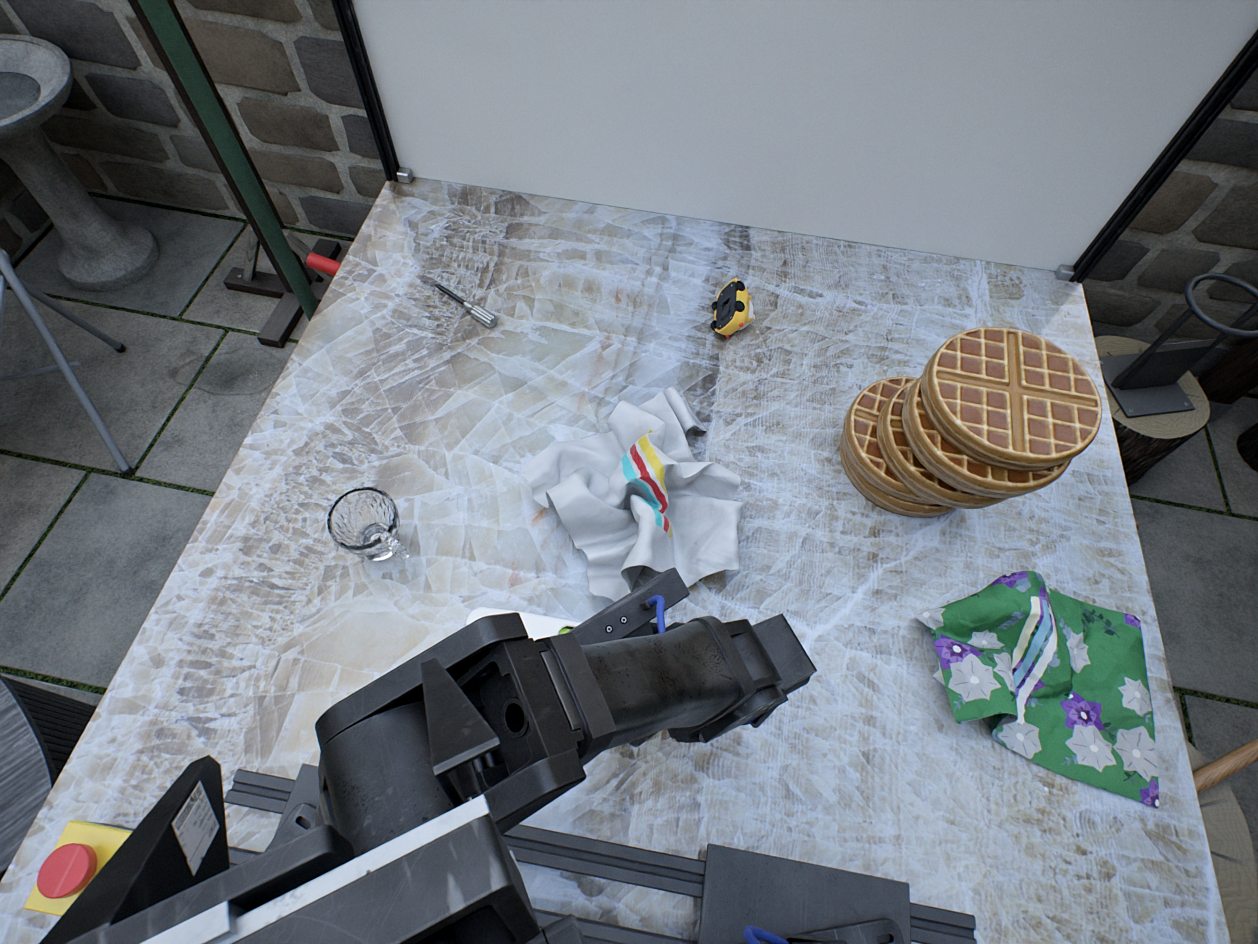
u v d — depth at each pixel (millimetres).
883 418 826
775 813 699
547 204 1151
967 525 874
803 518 870
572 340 1004
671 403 903
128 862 196
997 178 998
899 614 811
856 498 888
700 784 710
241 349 2095
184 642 763
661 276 1076
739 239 1125
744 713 481
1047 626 755
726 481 836
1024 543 864
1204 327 1972
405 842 180
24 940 624
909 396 781
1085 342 1039
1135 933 659
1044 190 1001
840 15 853
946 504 794
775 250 1115
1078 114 904
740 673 463
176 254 2285
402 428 916
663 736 732
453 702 233
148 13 1219
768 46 898
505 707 352
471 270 1067
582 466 886
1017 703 761
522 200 1153
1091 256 1057
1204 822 1184
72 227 2069
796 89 938
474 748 196
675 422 891
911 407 765
